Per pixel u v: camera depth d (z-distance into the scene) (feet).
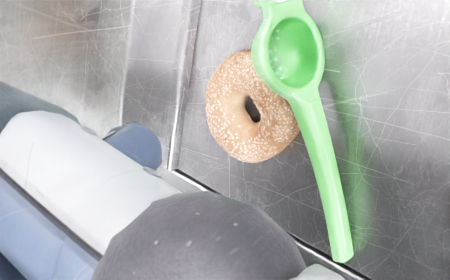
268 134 1.156
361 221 1.113
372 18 1.000
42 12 1.276
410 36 0.952
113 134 0.336
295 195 1.228
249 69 1.139
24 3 1.223
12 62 1.262
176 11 1.386
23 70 1.299
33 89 1.347
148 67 1.515
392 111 1.012
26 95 0.189
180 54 1.344
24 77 1.310
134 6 1.507
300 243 1.261
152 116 1.547
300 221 1.233
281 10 0.989
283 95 1.022
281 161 1.237
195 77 1.385
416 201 1.011
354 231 1.130
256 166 1.296
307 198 1.205
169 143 1.447
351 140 1.092
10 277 0.184
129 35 1.544
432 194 0.984
